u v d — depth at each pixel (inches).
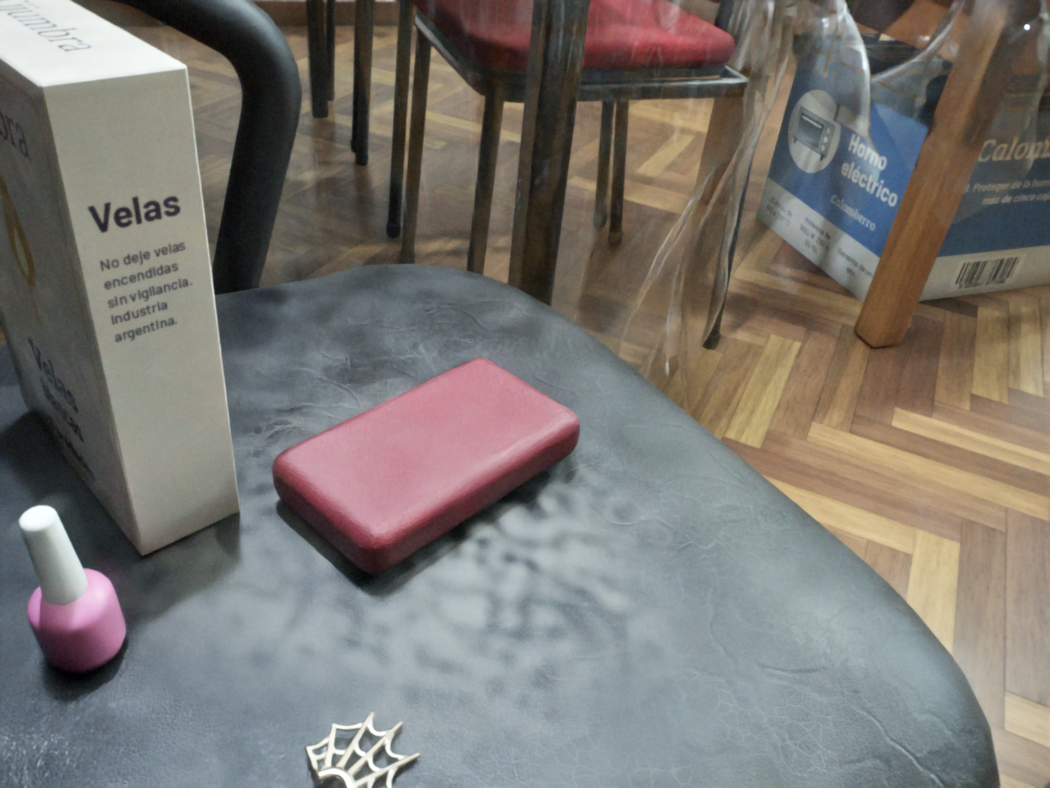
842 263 65.60
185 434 13.54
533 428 16.06
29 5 12.33
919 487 47.77
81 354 12.49
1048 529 45.90
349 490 14.23
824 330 60.49
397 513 13.93
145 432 13.00
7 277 14.21
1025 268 66.93
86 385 12.90
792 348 58.23
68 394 13.95
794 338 59.29
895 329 58.40
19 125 10.83
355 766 11.50
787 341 58.90
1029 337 62.12
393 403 16.27
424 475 14.71
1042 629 40.32
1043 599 41.85
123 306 11.77
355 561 13.95
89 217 10.87
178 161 11.32
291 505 14.86
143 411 12.80
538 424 16.17
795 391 54.20
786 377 55.37
